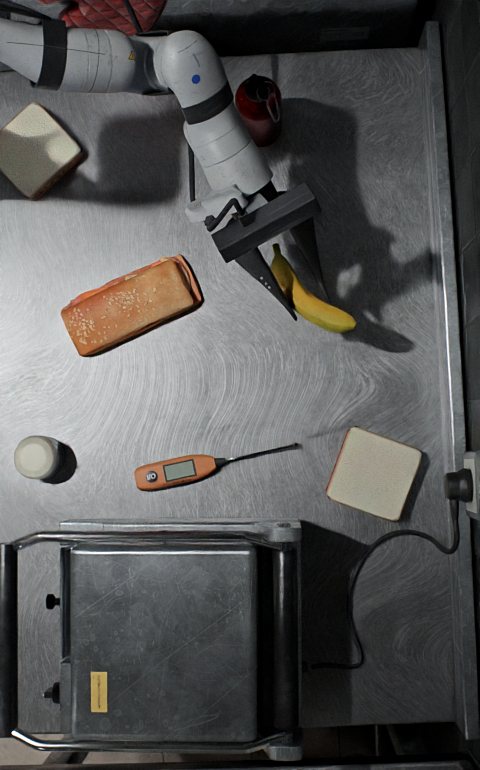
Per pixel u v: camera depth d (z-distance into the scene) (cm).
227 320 136.9
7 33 96.1
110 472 136.1
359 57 138.9
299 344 136.3
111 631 116.1
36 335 137.9
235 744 115.5
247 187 111.4
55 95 140.3
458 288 129.0
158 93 107.5
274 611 119.5
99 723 115.3
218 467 135.5
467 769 127.4
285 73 139.1
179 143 139.0
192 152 114.3
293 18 135.5
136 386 136.8
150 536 117.4
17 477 136.5
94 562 116.7
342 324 119.6
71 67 99.3
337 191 137.6
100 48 100.2
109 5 121.9
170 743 115.9
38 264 138.6
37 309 138.1
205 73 104.6
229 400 136.1
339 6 132.2
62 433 136.7
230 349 136.6
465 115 118.3
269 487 135.0
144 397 136.6
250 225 104.5
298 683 119.7
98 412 136.7
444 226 128.1
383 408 135.2
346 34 141.5
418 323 135.8
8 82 140.7
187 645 115.6
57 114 140.0
